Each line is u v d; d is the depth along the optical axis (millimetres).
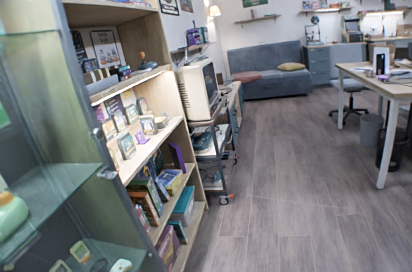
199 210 1468
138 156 890
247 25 4025
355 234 1079
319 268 966
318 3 3512
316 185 1559
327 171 1673
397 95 1016
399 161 1516
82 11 638
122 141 844
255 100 3817
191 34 2263
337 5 3312
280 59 3960
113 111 1097
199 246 1285
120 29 1139
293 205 1435
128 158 872
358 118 2393
